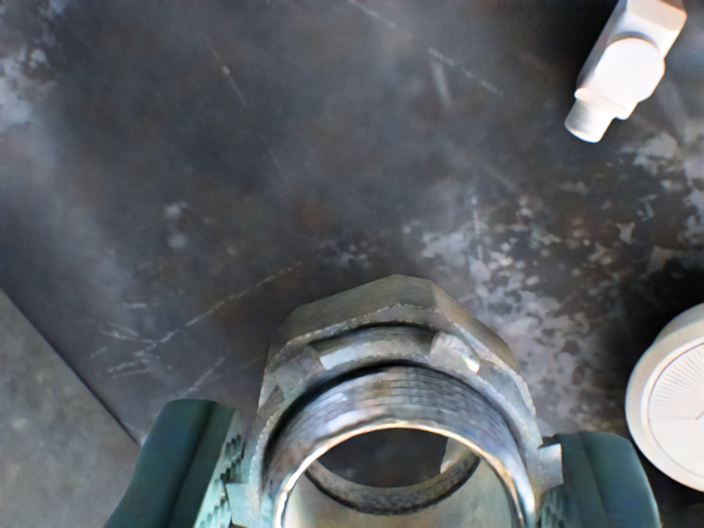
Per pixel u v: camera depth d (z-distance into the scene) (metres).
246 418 0.390
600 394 0.339
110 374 0.398
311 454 0.105
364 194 0.325
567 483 0.120
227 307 0.364
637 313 0.320
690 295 0.311
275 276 0.351
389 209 0.325
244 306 0.362
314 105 0.314
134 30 0.318
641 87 0.251
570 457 0.123
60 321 0.391
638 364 0.302
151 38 0.318
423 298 0.129
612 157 0.296
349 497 0.142
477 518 0.124
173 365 0.386
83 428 0.390
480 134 0.303
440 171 0.313
